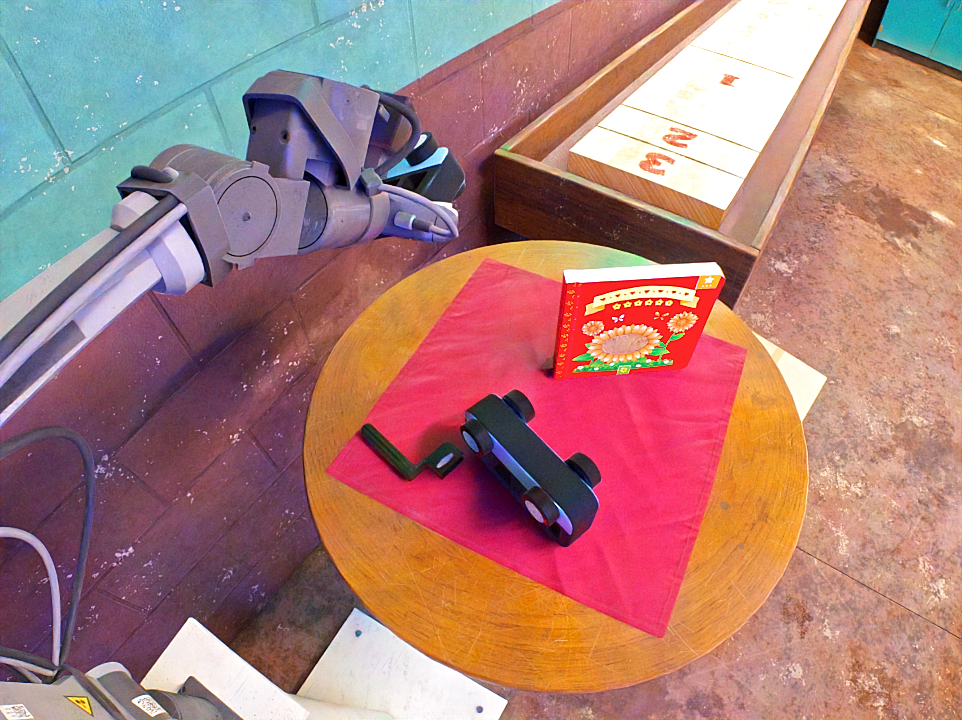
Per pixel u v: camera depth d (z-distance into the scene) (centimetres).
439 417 65.1
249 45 66.2
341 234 34.6
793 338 188.3
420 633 50.3
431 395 67.1
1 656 28.1
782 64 163.0
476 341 72.0
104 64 51.9
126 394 75.4
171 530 96.0
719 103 144.1
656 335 62.1
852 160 260.7
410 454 62.2
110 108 55.1
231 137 71.3
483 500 58.6
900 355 181.7
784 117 153.4
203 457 95.6
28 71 45.3
